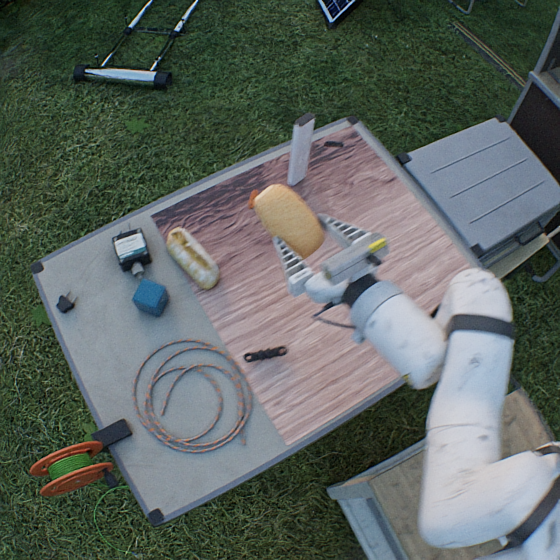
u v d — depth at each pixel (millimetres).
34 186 1841
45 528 1286
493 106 2118
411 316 582
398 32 2335
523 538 340
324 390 811
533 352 1596
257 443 770
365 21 2364
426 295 892
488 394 491
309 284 663
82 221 1775
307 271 676
